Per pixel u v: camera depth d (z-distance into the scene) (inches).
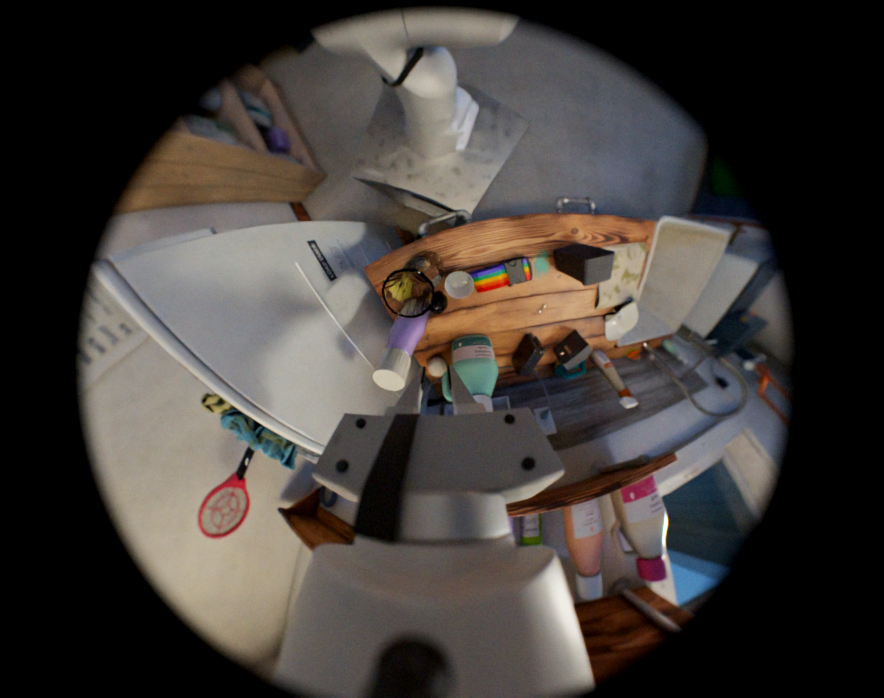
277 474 15.36
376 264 11.94
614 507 4.94
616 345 15.75
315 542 8.58
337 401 9.42
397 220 29.98
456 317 15.99
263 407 4.44
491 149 5.78
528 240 8.99
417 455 2.29
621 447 9.83
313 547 7.47
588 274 6.52
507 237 9.24
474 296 13.97
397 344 10.00
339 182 18.78
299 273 6.81
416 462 2.17
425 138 4.58
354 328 12.32
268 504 10.95
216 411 5.56
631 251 5.45
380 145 5.63
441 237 10.03
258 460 13.07
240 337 3.59
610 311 11.29
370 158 6.73
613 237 5.67
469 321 16.20
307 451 13.91
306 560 8.89
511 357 19.50
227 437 9.27
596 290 10.24
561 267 9.20
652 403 9.35
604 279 6.23
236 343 3.40
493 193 22.30
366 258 14.40
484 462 2.07
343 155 12.88
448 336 17.97
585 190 13.45
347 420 2.98
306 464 22.23
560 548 6.33
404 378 9.08
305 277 7.28
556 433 16.05
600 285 9.52
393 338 10.47
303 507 14.83
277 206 14.30
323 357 8.88
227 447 8.75
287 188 12.14
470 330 17.06
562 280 10.81
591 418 14.54
